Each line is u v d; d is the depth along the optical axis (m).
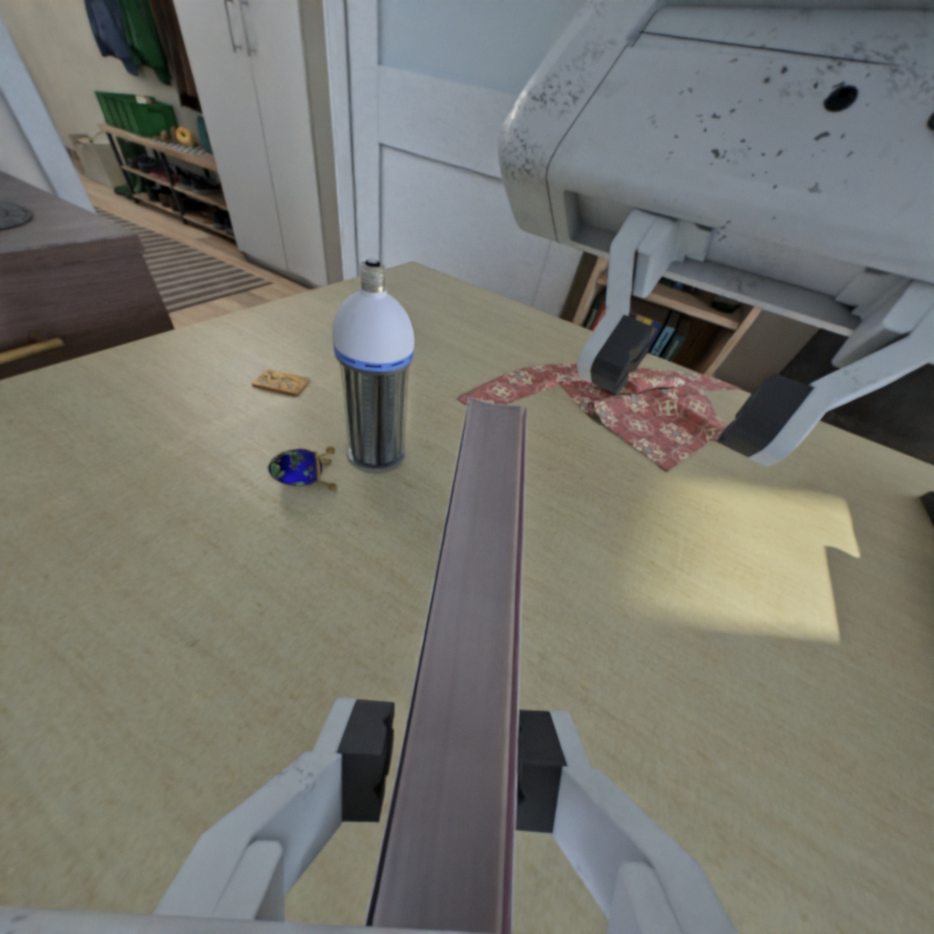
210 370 0.472
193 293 2.062
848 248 0.084
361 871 0.198
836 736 0.284
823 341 0.899
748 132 0.092
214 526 0.323
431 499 0.383
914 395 0.875
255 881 0.052
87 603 0.265
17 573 0.272
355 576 0.312
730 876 0.219
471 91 0.998
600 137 0.108
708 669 0.305
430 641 0.092
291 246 2.180
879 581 0.403
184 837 0.196
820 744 0.278
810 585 0.384
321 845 0.072
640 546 0.384
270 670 0.255
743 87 0.094
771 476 0.506
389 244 1.404
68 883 0.180
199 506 0.334
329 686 0.254
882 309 0.090
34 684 0.230
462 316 0.708
